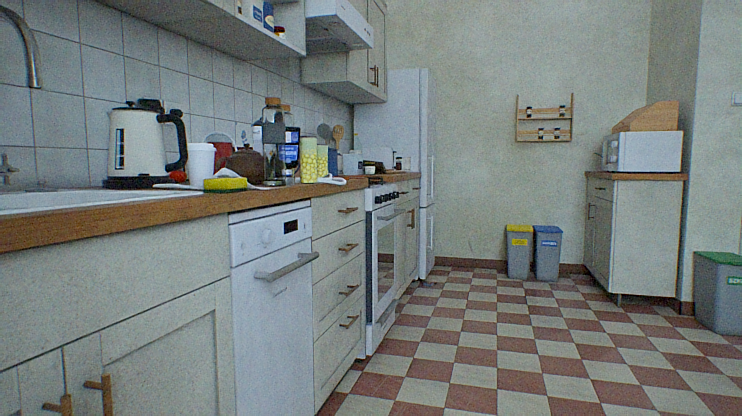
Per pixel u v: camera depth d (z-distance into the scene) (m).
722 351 2.211
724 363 2.078
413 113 3.338
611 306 2.911
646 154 2.758
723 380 1.915
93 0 1.265
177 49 1.600
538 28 3.656
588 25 3.553
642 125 2.773
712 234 2.660
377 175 2.481
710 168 2.629
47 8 1.137
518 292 3.231
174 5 1.316
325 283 1.546
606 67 3.547
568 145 3.682
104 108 1.310
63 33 1.181
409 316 2.727
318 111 2.872
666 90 3.072
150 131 1.185
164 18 1.433
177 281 0.822
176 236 0.816
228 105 1.911
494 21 3.744
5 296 0.532
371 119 3.432
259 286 1.106
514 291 3.257
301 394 1.369
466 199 3.957
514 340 2.353
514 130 3.787
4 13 0.781
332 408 1.701
